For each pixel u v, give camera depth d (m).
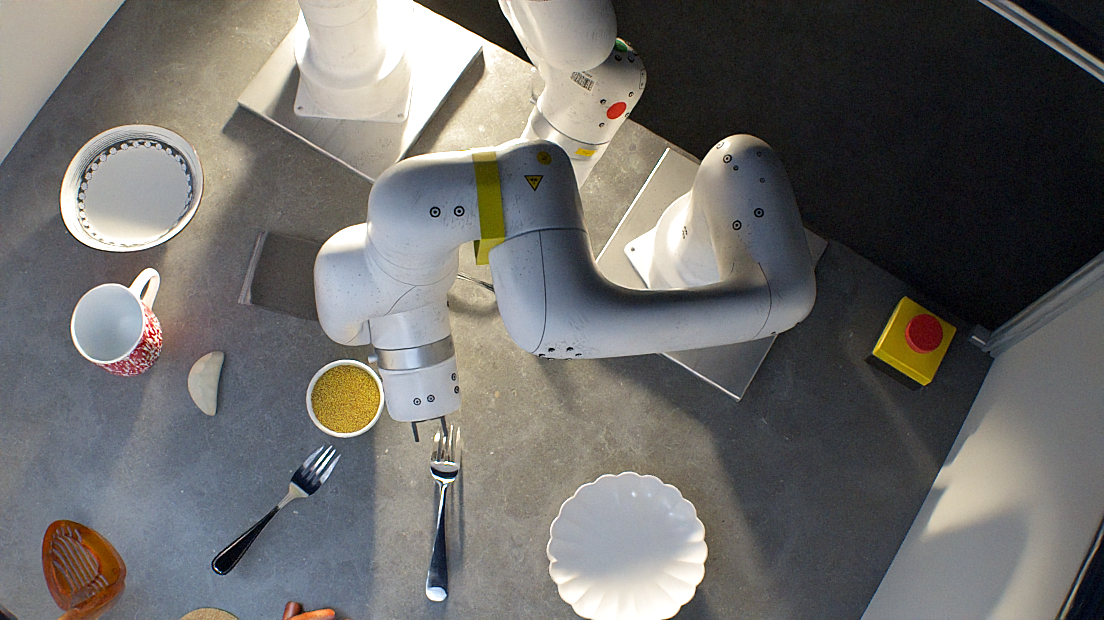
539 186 0.888
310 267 1.233
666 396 1.214
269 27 1.326
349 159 1.265
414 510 1.178
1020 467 0.928
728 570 1.165
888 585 1.126
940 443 1.203
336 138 1.272
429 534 1.172
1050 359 1.012
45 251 1.247
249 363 1.216
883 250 2.060
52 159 1.278
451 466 1.173
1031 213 2.087
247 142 1.285
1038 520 0.812
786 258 0.944
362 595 1.153
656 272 1.173
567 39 0.934
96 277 1.240
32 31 1.194
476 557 1.166
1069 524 0.744
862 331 1.236
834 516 1.181
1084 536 0.704
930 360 1.172
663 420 1.207
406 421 1.133
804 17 2.188
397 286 0.977
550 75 1.051
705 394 1.215
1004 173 2.108
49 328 1.223
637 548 1.160
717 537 1.175
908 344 1.161
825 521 1.180
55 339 1.220
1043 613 0.698
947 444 1.203
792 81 2.149
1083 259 2.064
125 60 1.314
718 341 0.936
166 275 1.241
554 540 1.147
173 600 1.146
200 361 1.198
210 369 1.193
